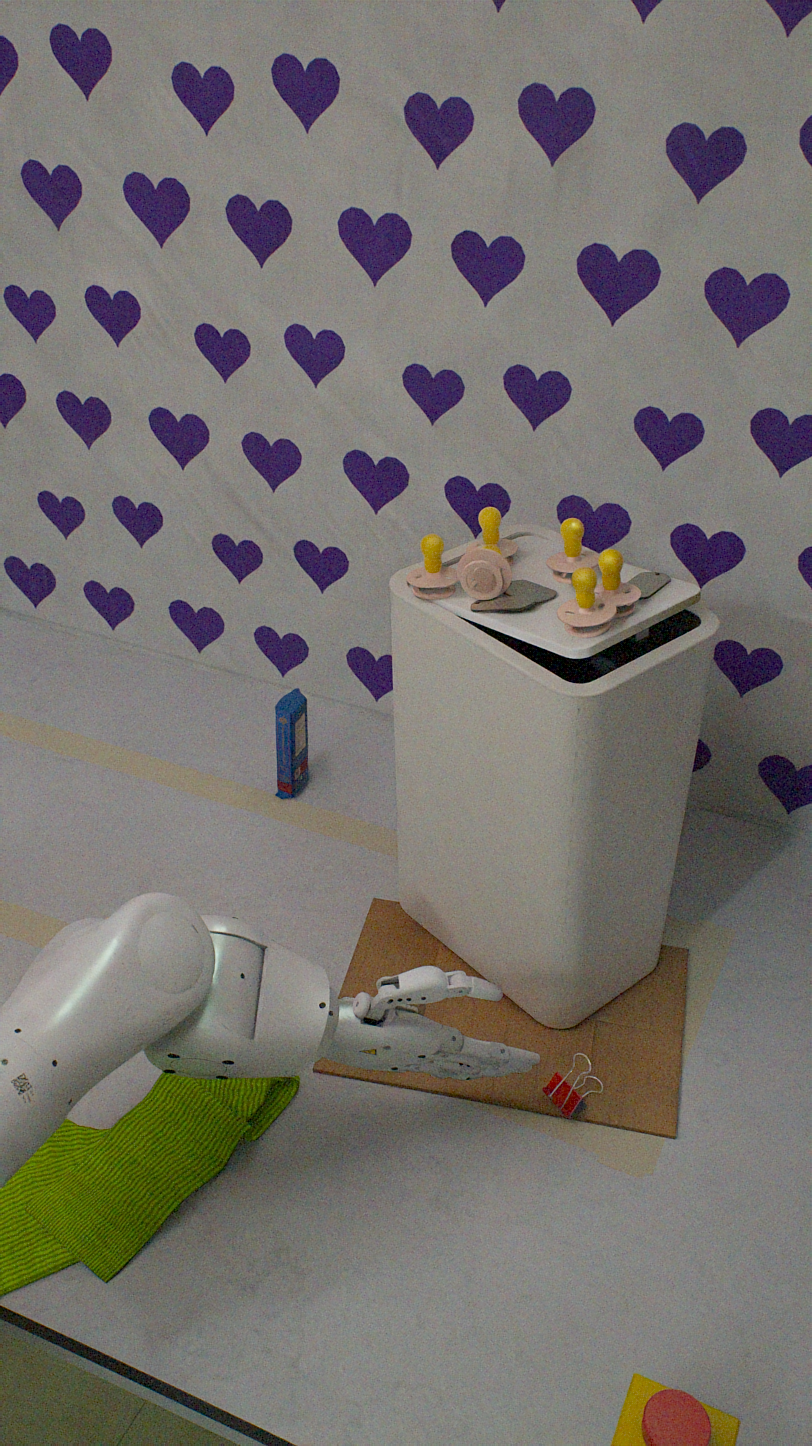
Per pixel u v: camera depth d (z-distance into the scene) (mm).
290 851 1388
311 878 1355
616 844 1104
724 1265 1025
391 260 1286
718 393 1222
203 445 1484
